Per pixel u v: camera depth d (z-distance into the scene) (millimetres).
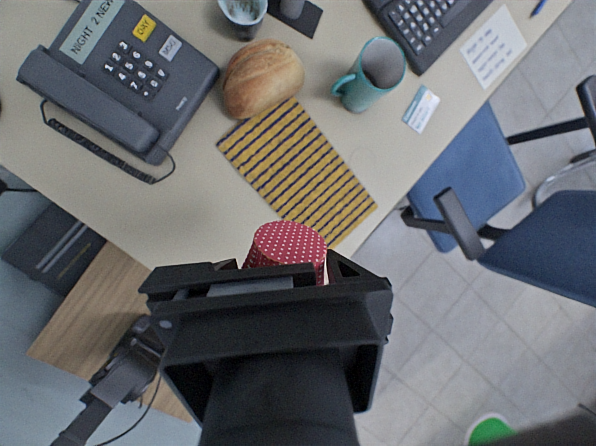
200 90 349
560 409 1736
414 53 419
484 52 463
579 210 662
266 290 99
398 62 346
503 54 472
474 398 1557
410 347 1409
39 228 623
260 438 58
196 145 383
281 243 152
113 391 358
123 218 375
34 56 281
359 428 1406
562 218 676
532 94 1368
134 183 372
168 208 386
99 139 356
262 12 328
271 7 377
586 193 695
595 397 1798
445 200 566
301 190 421
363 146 438
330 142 425
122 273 520
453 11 420
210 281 104
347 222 446
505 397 1613
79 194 359
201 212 396
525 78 1347
